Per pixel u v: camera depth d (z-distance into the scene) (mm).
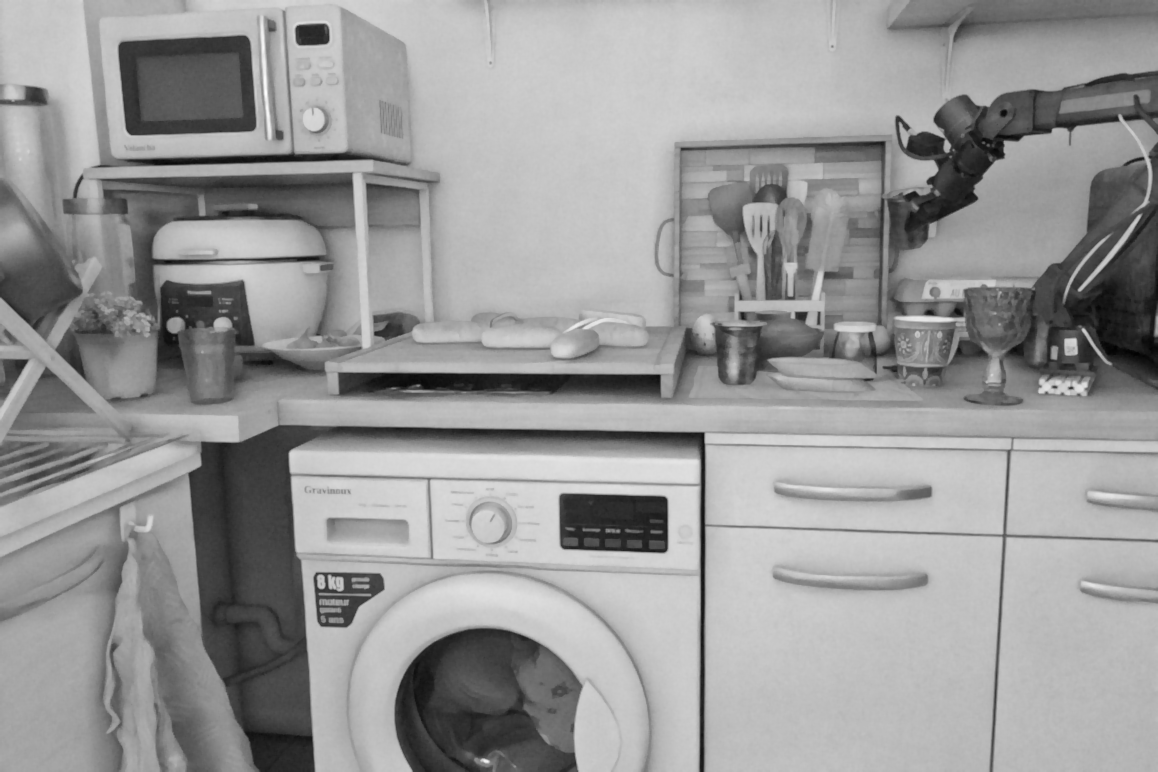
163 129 1619
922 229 1606
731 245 1705
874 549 1297
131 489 1144
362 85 1629
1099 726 1288
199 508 2028
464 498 1341
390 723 1400
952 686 1311
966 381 1443
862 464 1281
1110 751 1291
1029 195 1764
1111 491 1235
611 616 1354
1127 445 1213
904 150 1547
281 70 1565
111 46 1606
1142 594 1222
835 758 1356
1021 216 1772
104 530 1122
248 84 1582
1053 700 1292
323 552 1391
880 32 1759
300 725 2203
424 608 1348
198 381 1577
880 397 1318
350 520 1410
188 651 1241
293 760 2104
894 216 1612
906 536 1287
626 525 1307
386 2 1896
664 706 1363
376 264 1990
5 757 974
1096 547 1250
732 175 1830
